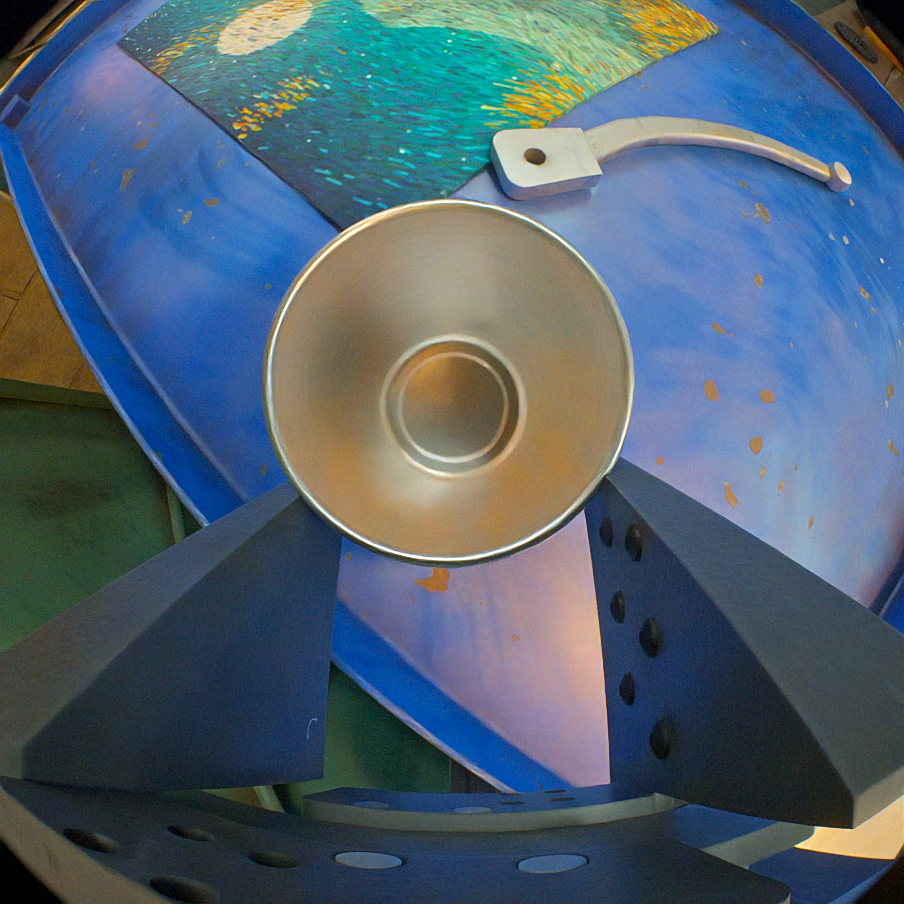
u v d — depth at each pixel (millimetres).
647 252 162
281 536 76
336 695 688
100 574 445
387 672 144
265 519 73
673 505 66
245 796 367
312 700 79
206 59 160
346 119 159
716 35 161
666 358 162
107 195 164
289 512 80
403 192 159
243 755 51
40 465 466
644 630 57
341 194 159
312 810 50
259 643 63
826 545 161
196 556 58
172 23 160
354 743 595
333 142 159
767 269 161
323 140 159
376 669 140
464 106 159
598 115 162
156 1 164
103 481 592
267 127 159
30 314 397
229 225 163
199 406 163
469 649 162
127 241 163
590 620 162
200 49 160
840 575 161
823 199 161
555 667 162
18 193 135
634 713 62
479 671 162
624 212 162
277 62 159
